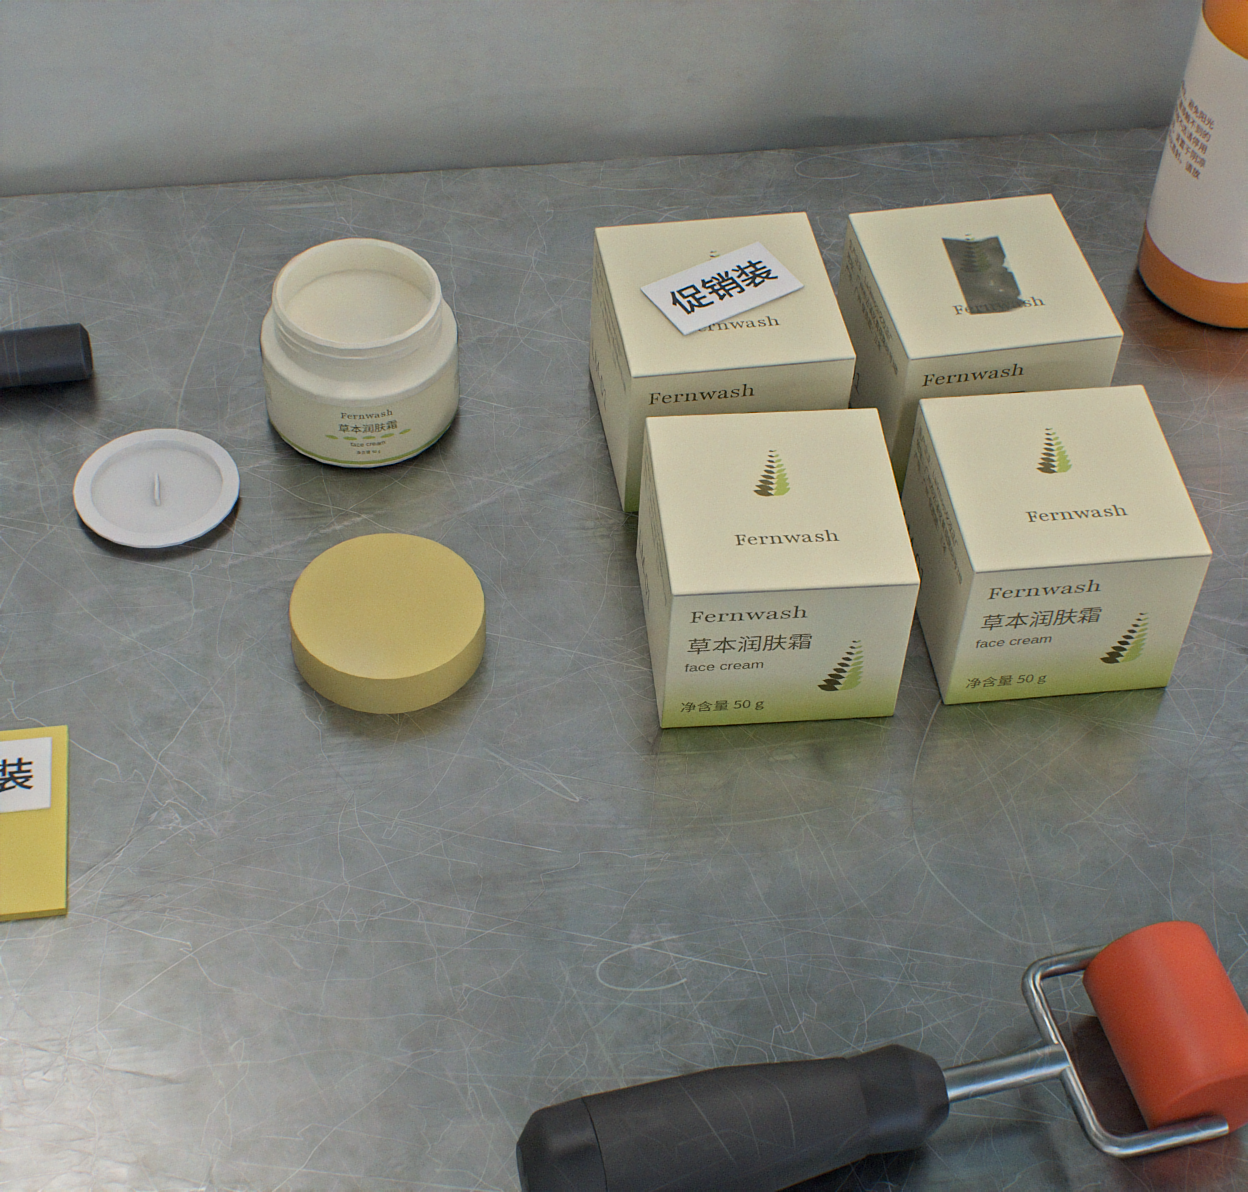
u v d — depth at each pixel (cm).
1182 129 67.6
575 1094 52.0
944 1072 50.7
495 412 66.9
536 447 66.0
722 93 77.8
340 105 75.8
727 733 59.2
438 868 56.0
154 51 73.1
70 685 59.3
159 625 60.8
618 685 60.2
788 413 59.8
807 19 76.1
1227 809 58.3
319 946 54.3
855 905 55.8
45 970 53.6
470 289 70.5
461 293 70.4
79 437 65.5
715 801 57.7
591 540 63.6
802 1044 53.1
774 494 57.8
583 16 74.7
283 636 60.8
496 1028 53.1
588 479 65.2
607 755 58.6
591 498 64.7
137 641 60.4
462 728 59.0
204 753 58.1
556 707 59.6
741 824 57.3
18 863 55.2
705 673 57.8
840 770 58.6
